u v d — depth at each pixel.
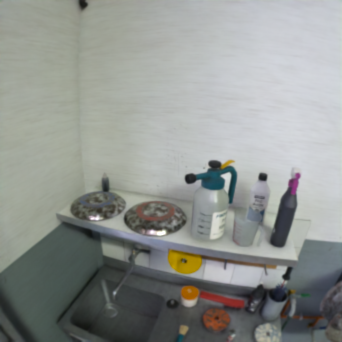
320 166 0.793
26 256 0.775
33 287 0.805
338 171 0.773
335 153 0.756
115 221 0.828
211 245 0.712
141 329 1.104
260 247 0.695
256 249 0.687
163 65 0.844
